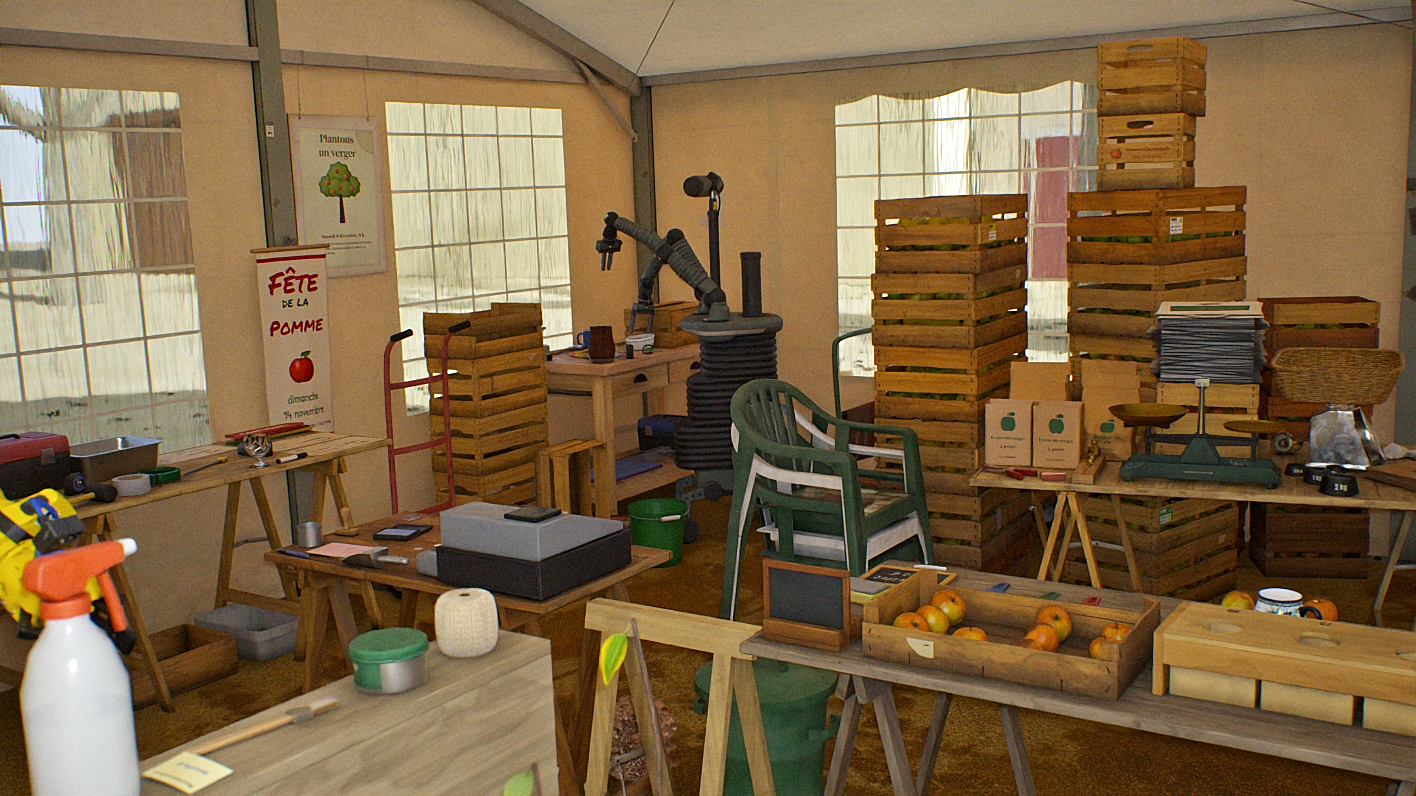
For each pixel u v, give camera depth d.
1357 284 5.699
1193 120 5.149
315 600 3.601
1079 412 4.237
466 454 6.450
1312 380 3.910
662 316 6.967
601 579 3.244
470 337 6.011
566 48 6.958
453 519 3.201
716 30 6.682
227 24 5.371
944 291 4.819
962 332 4.808
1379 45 5.517
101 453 4.577
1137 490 3.988
